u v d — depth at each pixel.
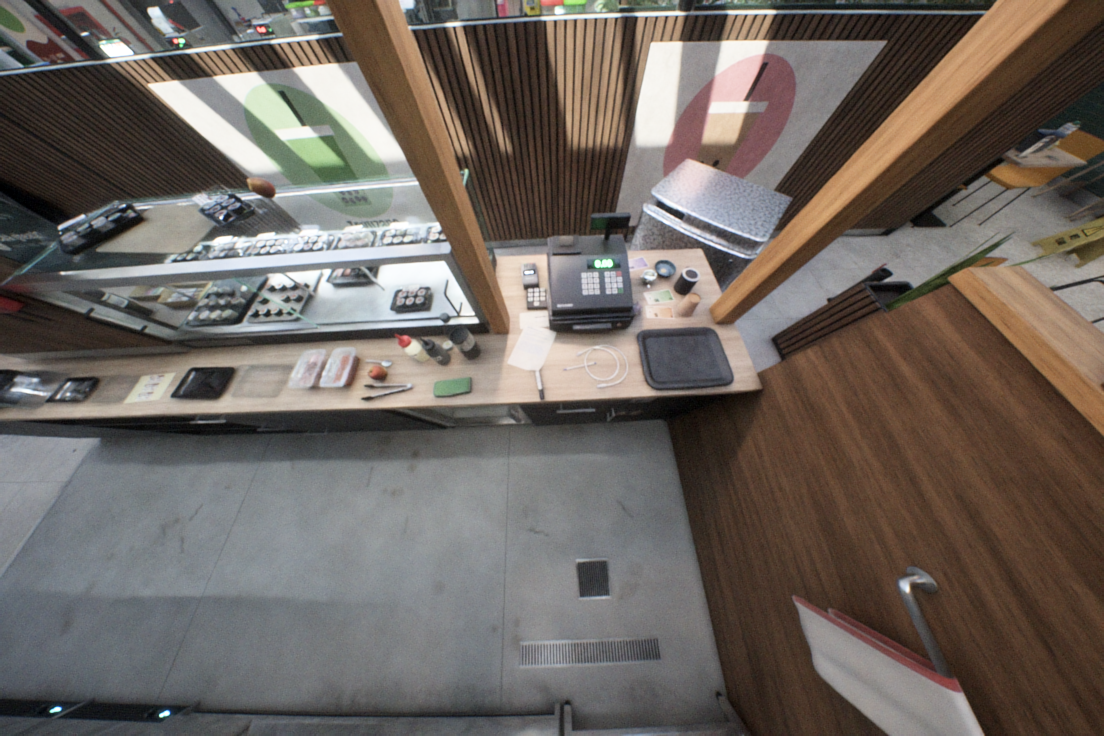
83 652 1.209
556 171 1.878
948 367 0.435
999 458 0.381
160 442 1.731
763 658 0.889
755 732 0.928
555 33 1.242
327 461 1.649
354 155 1.691
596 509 1.487
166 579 1.355
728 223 1.224
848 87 1.436
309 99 1.404
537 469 1.601
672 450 1.627
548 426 1.726
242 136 1.540
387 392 0.889
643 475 1.565
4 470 1.656
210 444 1.717
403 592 1.320
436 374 0.940
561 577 1.338
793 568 0.767
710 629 1.215
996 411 0.383
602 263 0.924
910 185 2.024
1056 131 1.849
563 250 0.931
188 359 1.004
